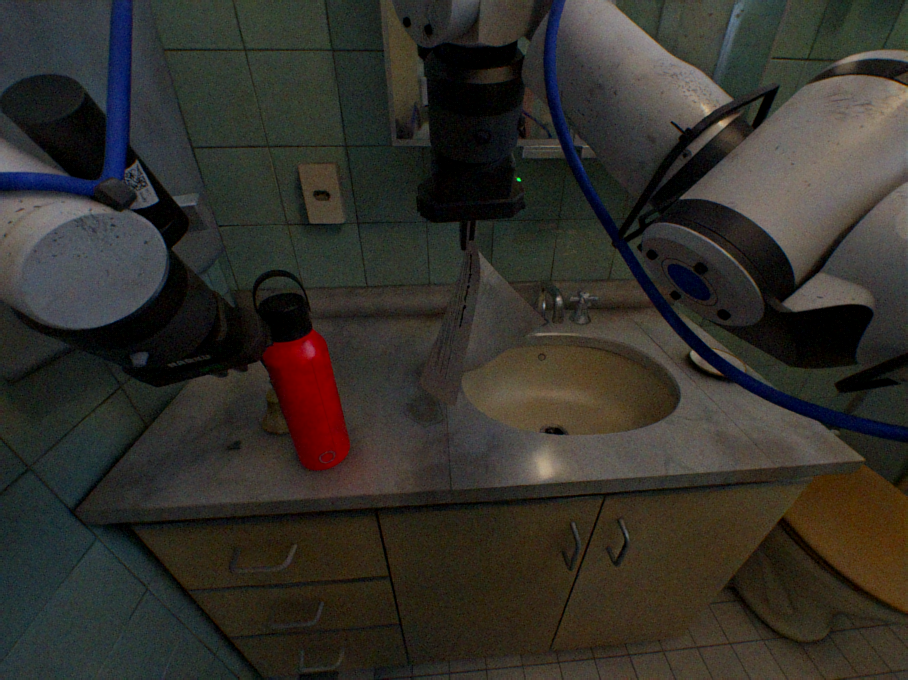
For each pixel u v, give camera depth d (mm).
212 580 613
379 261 838
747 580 1080
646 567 707
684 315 898
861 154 156
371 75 652
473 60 275
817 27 660
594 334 819
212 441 548
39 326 205
